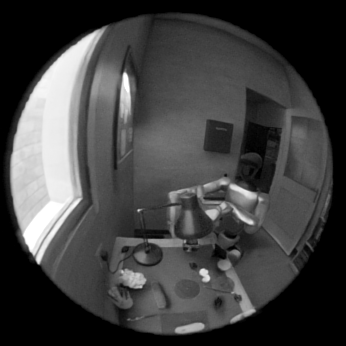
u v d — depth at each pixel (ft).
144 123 4.491
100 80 1.218
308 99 3.124
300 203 4.134
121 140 2.642
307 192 3.762
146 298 1.322
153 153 4.856
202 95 4.382
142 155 4.831
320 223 2.654
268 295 2.253
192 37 3.457
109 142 2.013
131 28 1.330
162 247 2.395
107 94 1.562
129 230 4.282
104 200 1.904
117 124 2.165
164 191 5.366
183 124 4.655
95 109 1.304
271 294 2.216
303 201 3.964
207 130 4.594
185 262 2.079
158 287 1.425
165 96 4.273
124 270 1.612
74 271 0.761
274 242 5.202
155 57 3.718
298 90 3.679
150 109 4.362
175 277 1.760
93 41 0.686
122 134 2.676
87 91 1.042
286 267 3.301
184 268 1.949
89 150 1.323
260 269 3.787
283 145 5.567
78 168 1.147
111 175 2.261
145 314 1.028
